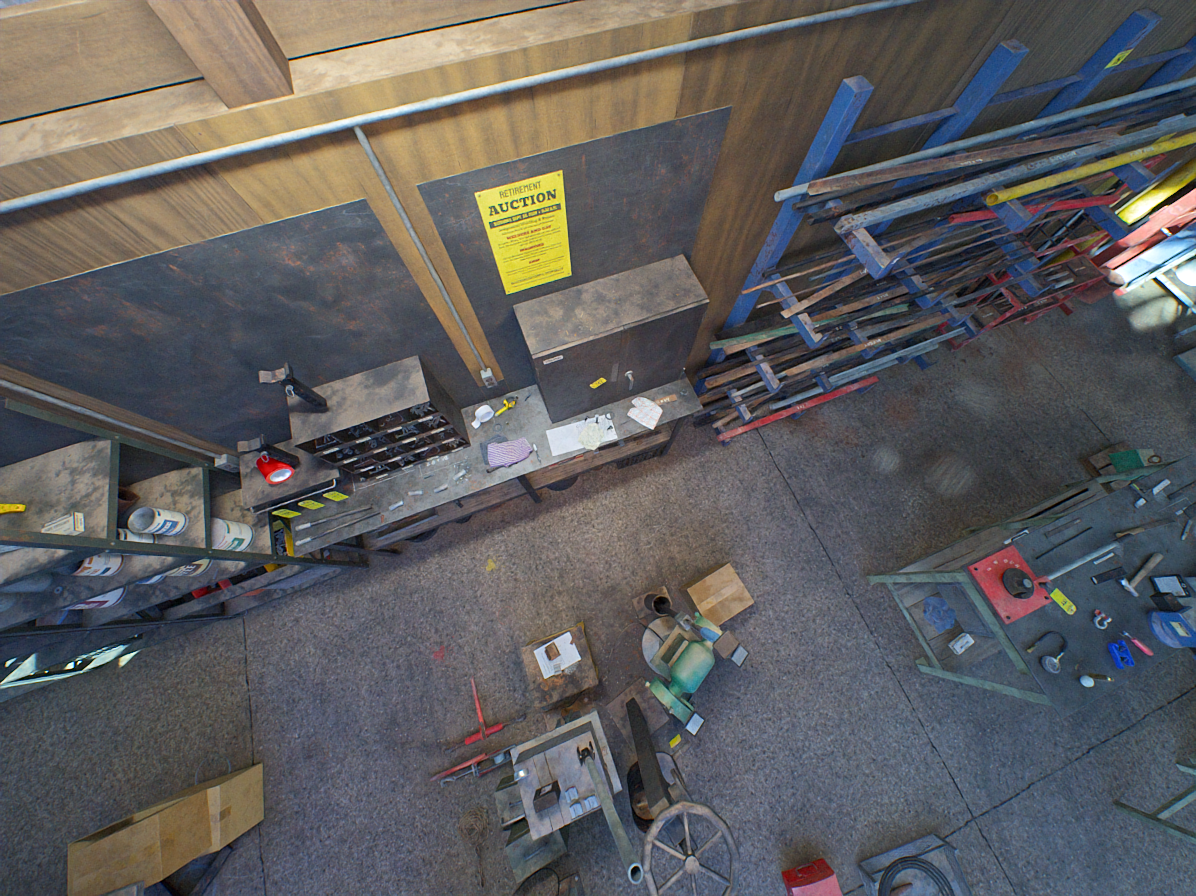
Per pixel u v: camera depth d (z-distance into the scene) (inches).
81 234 35.50
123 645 98.47
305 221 41.59
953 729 98.40
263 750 95.95
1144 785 94.38
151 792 92.78
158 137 31.84
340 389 64.11
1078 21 54.80
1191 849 90.06
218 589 88.98
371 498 80.19
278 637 104.69
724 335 92.37
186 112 32.21
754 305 94.61
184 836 76.60
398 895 86.83
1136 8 56.35
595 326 63.02
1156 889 87.58
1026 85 62.34
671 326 67.63
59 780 93.34
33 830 89.95
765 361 90.01
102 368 47.62
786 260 82.32
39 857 88.27
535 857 82.12
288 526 85.19
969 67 55.32
